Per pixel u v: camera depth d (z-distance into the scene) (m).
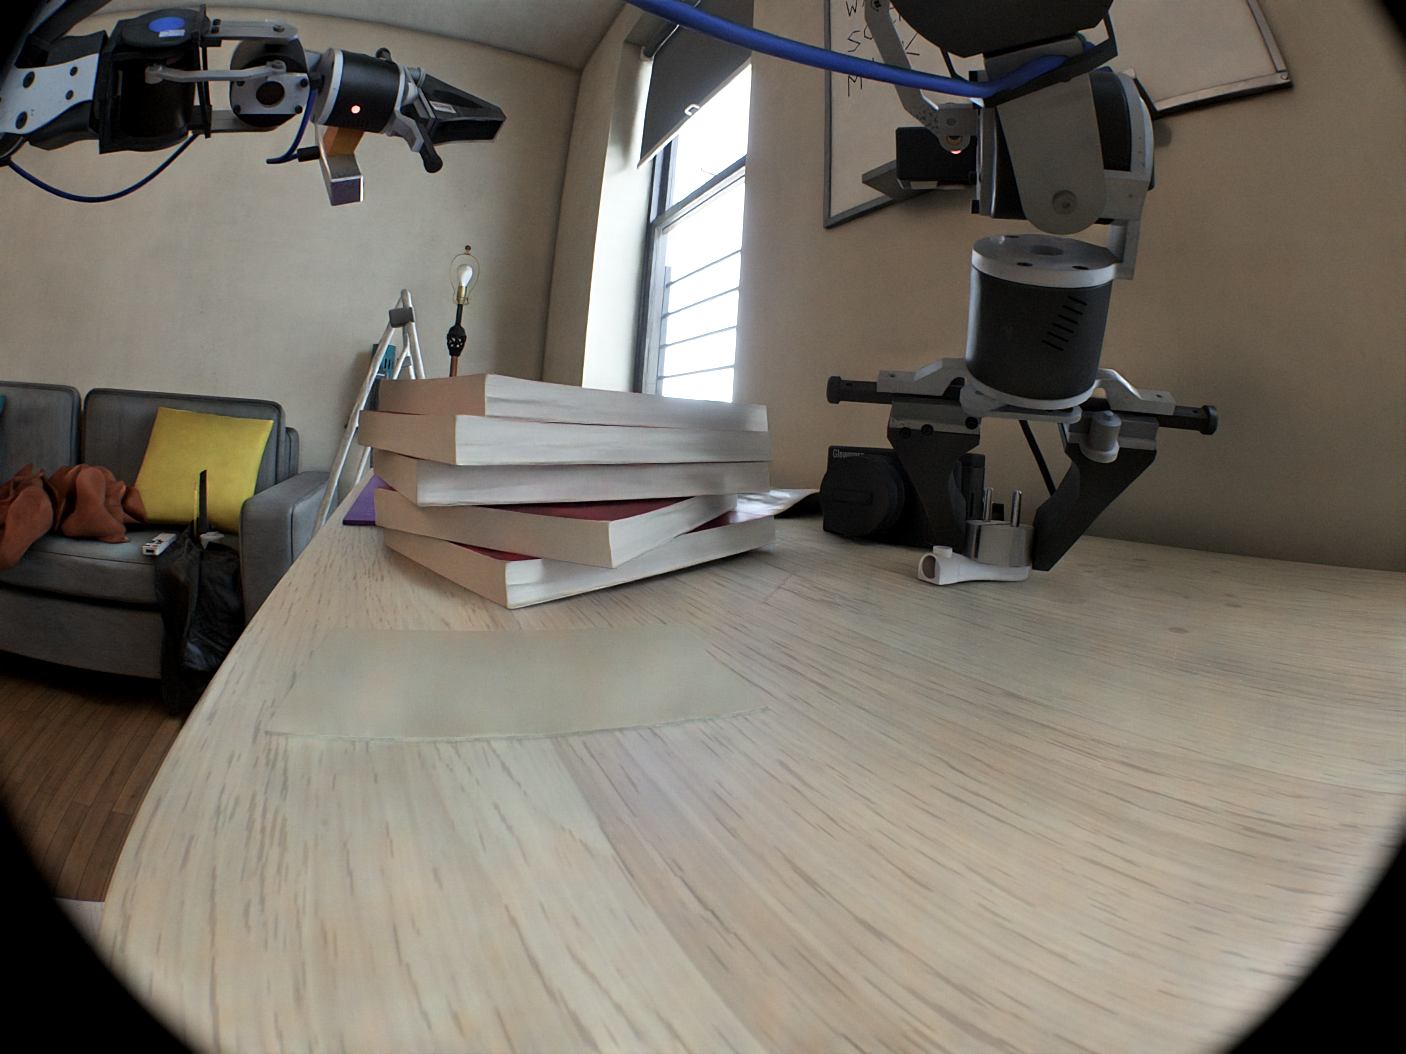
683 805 0.079
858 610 0.198
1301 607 0.162
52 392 1.023
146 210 1.350
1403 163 0.162
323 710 0.087
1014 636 0.167
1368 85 0.170
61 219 1.109
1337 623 0.131
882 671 0.140
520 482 0.197
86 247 1.207
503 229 2.147
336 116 0.291
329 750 0.076
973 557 0.259
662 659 0.140
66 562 0.733
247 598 1.006
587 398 0.211
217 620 0.951
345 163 0.328
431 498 0.174
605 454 0.204
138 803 0.569
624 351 1.821
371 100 0.299
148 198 1.348
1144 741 0.089
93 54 0.129
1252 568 0.254
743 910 0.056
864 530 0.338
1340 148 0.217
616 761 0.091
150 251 1.383
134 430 1.211
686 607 0.192
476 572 0.182
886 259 0.674
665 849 0.068
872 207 0.684
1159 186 0.376
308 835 0.054
